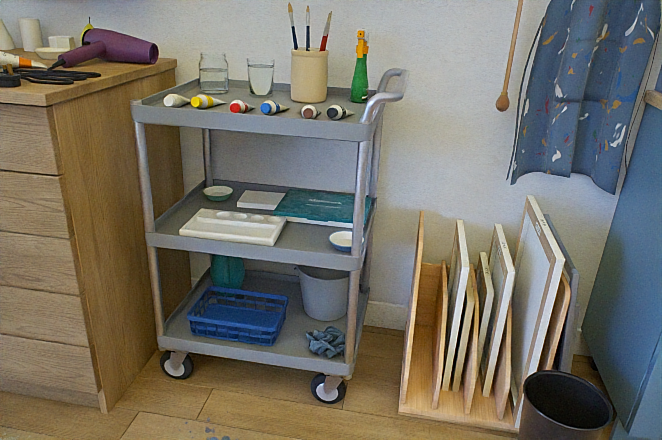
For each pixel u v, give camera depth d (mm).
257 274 1794
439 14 1399
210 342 1462
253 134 1628
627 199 1443
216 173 1705
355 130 1113
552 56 1365
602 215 1537
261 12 1478
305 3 1447
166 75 1519
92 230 1243
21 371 1367
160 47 1570
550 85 1398
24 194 1140
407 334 1494
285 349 1447
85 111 1167
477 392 1470
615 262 1477
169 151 1590
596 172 1436
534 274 1384
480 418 1381
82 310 1246
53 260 1199
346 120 1222
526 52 1398
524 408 1200
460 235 1474
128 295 1443
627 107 1342
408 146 1557
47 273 1218
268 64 1533
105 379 1373
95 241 1260
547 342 1305
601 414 1190
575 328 1279
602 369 1484
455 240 1570
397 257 1710
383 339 1753
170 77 1545
